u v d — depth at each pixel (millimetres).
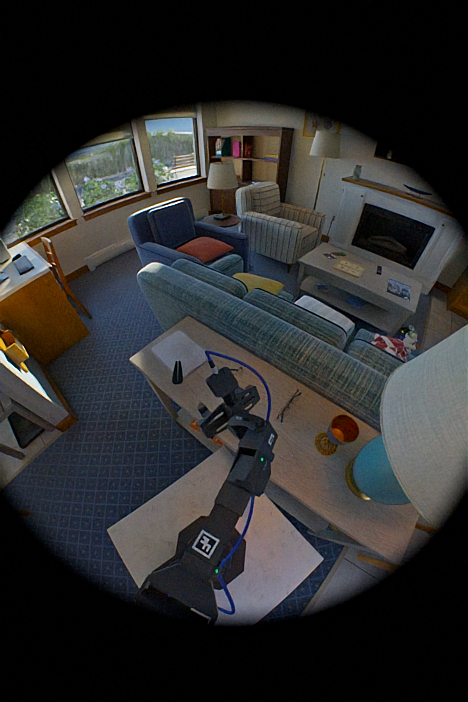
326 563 962
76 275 2681
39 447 1337
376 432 642
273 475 580
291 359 760
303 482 565
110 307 2257
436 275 2183
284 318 864
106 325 2084
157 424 1472
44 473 1230
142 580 497
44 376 1563
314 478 570
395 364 705
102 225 2593
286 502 1019
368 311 1961
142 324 2076
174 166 5248
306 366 736
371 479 419
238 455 349
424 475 215
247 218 2368
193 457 1339
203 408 472
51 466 1263
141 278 1113
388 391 316
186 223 1970
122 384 1667
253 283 1473
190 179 3254
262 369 796
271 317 845
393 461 259
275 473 583
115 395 1607
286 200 3145
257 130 2357
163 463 1314
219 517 279
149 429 1449
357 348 754
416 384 258
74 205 2175
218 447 1198
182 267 1100
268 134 2325
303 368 744
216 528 268
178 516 614
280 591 484
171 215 1817
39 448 1332
